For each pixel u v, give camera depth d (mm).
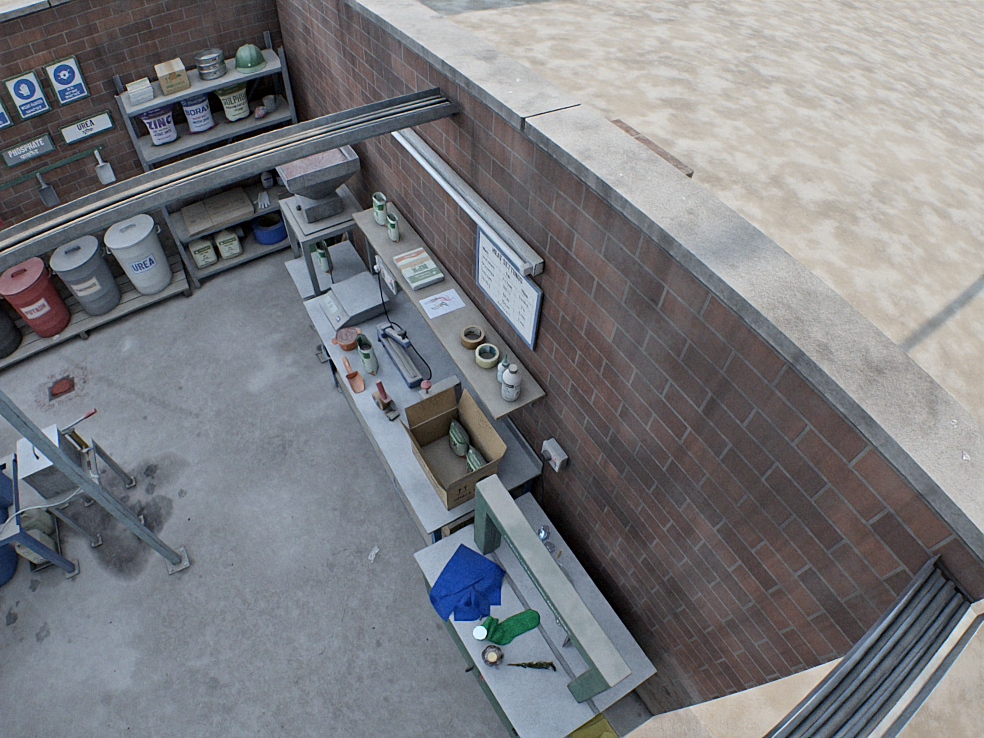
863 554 1084
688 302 1319
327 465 3547
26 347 3943
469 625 2217
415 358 3057
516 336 2297
